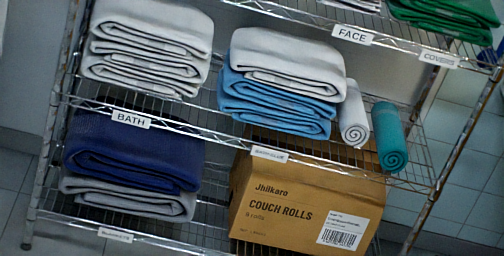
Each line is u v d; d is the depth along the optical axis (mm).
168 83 2378
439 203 3012
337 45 2687
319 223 2591
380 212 2575
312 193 2527
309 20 2641
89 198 2528
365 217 2582
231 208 2675
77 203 2785
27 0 2616
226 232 2883
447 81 2745
